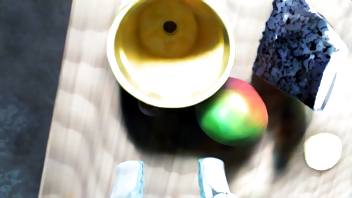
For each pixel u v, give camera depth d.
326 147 0.572
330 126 0.580
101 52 0.486
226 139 0.464
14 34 1.255
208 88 0.432
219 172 0.255
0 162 1.361
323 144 0.570
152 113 0.497
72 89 0.492
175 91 0.444
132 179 0.242
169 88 0.445
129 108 0.513
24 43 1.268
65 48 0.478
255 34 0.518
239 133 0.460
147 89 0.431
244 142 0.482
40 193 0.523
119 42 0.419
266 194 0.591
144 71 0.448
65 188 0.527
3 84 1.291
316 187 0.605
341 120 0.580
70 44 0.476
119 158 0.530
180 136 0.538
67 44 0.476
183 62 0.485
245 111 0.462
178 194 0.562
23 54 1.277
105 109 0.507
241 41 0.517
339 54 0.406
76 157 0.518
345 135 0.589
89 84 0.494
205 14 0.446
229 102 0.455
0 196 1.395
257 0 0.506
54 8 1.256
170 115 0.527
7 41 1.257
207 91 0.428
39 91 1.319
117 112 0.511
